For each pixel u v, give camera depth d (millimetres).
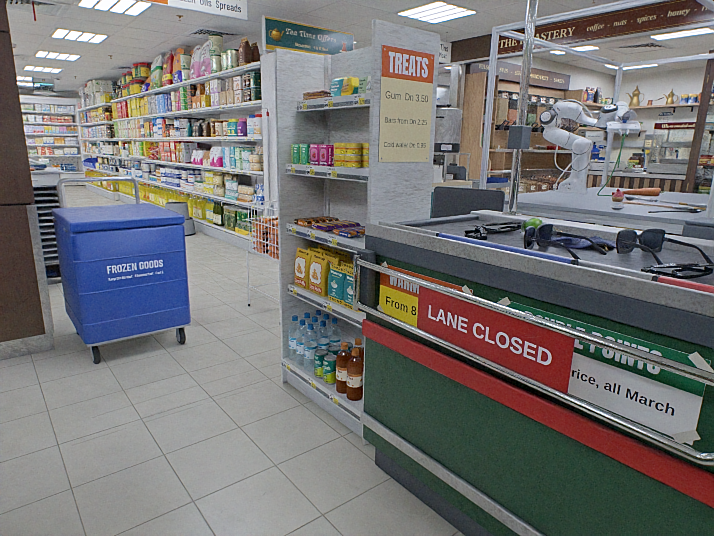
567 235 1288
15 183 2380
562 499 1114
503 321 1073
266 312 3294
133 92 7856
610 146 4052
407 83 1591
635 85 7812
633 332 938
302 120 2076
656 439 833
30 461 1718
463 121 5887
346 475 1676
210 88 5379
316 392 2110
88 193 10668
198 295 3635
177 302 2617
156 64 6785
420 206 1756
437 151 3835
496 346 1098
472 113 5767
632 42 5597
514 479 1216
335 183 2166
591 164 5026
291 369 2201
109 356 2572
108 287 2383
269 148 4460
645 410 938
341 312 1889
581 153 3386
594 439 1013
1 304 2447
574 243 1323
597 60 3621
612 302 950
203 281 4008
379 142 1568
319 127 2136
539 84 6623
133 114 7980
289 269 2192
